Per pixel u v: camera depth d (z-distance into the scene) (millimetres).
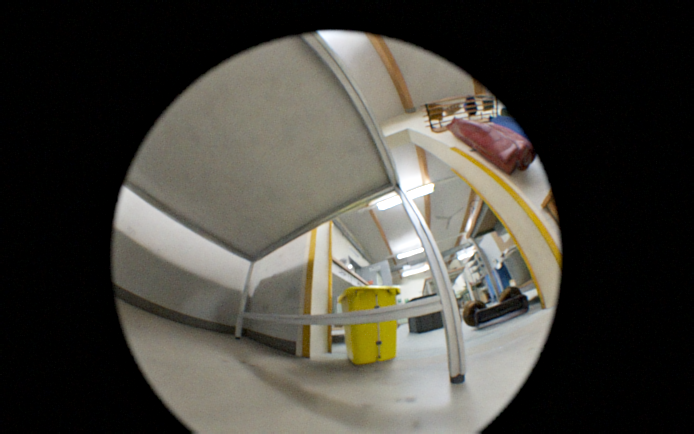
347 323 348
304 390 217
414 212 382
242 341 679
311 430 88
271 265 1157
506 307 346
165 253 505
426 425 66
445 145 622
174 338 234
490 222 763
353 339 484
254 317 644
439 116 641
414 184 2736
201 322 643
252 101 188
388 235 4613
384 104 1279
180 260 617
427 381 189
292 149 369
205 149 269
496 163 300
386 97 1157
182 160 255
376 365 402
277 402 148
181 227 647
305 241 987
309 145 362
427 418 78
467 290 3552
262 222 691
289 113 253
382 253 5715
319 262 929
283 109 237
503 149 199
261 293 1063
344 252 3509
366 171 458
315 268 870
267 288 1032
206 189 428
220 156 320
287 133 313
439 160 2025
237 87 129
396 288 570
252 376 235
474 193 2336
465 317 569
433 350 422
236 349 452
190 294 639
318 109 252
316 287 820
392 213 3683
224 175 398
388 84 937
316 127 306
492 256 2294
